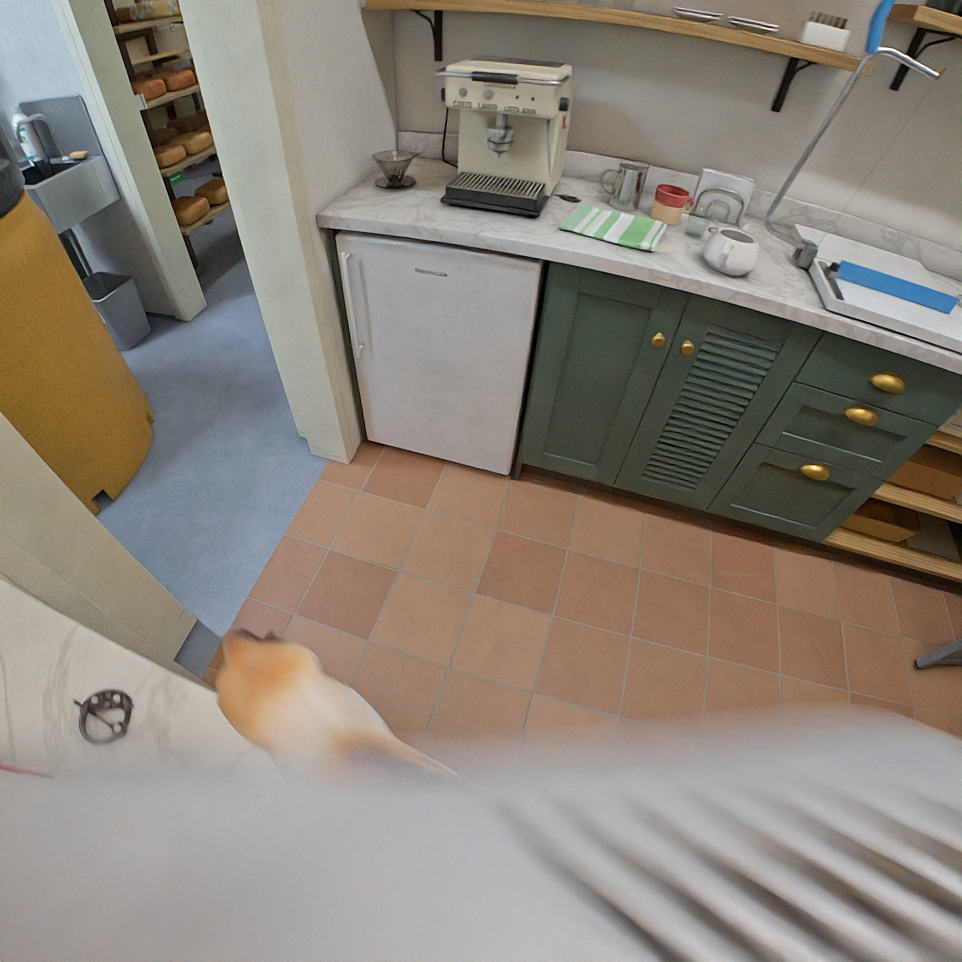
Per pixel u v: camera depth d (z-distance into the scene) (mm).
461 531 1635
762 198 1210
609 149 1271
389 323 1363
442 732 1241
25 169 1696
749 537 1639
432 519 1661
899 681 1299
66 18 1287
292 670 202
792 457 1269
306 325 1324
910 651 1359
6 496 729
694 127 1150
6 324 1110
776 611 1461
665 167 1251
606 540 1624
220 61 807
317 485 1738
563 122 1076
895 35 826
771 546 1616
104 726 416
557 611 1465
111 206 1927
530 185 1170
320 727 187
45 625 475
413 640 1400
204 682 1185
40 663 448
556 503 1714
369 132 1245
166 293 2273
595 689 1318
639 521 1674
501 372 1380
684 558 1584
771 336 1033
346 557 1562
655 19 852
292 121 926
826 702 1272
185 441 1860
